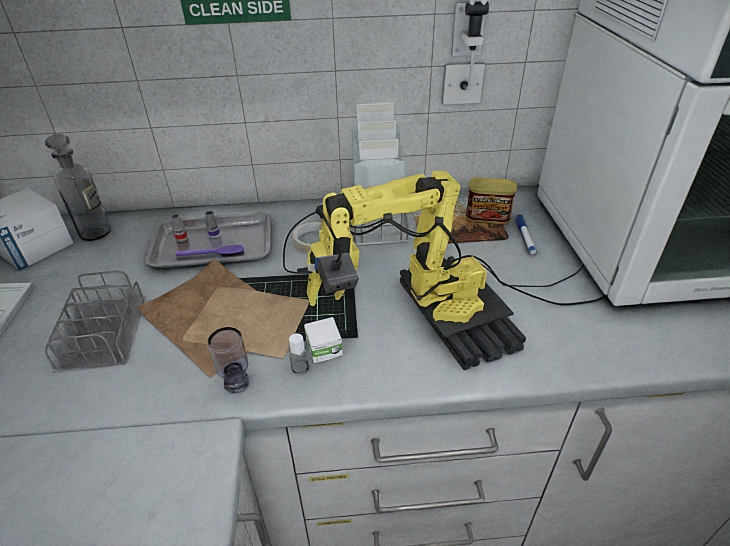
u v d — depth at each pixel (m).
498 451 0.933
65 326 0.920
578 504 1.096
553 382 0.803
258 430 0.830
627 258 0.850
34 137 1.089
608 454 0.975
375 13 0.996
